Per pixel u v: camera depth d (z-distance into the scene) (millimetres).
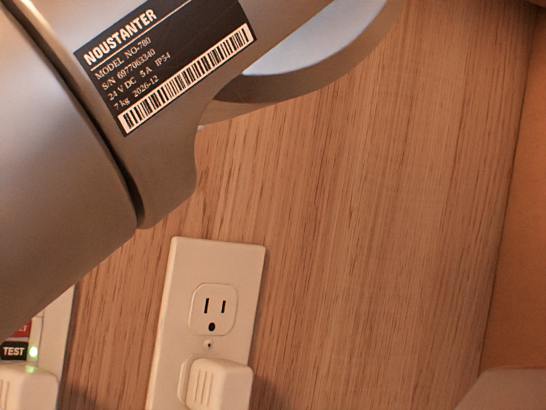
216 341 725
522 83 911
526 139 912
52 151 172
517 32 899
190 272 704
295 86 193
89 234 182
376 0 195
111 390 682
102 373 676
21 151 170
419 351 866
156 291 695
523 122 915
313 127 765
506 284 913
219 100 190
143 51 174
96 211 180
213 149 711
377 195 814
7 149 169
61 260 182
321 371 798
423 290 860
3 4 176
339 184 788
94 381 673
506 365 906
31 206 173
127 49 173
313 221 776
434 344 877
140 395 697
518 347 901
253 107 199
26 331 629
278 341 768
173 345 702
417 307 858
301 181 764
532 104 911
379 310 830
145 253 687
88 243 184
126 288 680
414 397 869
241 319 737
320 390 800
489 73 882
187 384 712
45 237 176
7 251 173
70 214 177
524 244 906
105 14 172
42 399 609
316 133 767
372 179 809
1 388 605
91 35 171
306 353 787
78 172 175
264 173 741
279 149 747
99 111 174
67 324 650
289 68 190
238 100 191
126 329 684
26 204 172
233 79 188
